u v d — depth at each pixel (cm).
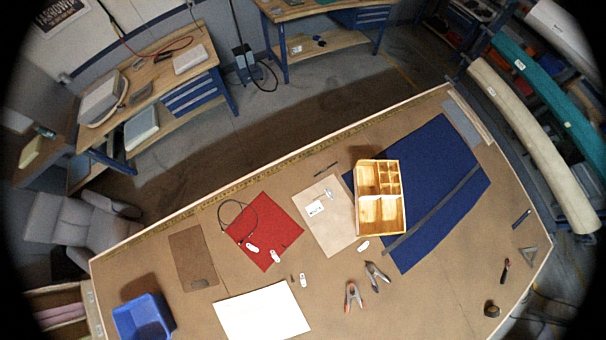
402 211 79.0
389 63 235.6
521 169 99.7
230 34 181.2
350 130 106.6
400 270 80.5
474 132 107.3
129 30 113.7
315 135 194.9
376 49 229.3
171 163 186.5
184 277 79.0
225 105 211.1
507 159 107.4
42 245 107.1
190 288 77.2
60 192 150.3
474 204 90.0
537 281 127.1
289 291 78.1
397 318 71.8
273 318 73.2
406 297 75.5
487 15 162.6
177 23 137.1
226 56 205.0
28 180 92.5
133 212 150.1
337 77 223.1
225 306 74.5
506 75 176.9
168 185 177.9
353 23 173.8
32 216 80.6
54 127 90.8
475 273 76.2
